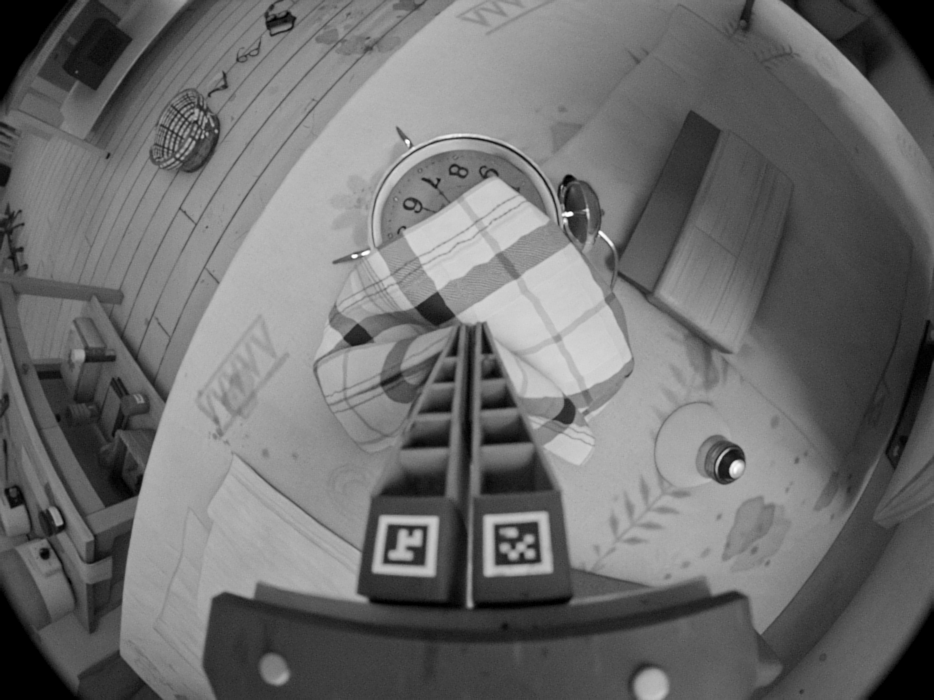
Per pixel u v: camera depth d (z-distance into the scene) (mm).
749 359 215
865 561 198
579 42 227
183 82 1258
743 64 212
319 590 222
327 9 1183
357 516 238
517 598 53
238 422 247
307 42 1187
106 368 1043
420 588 57
